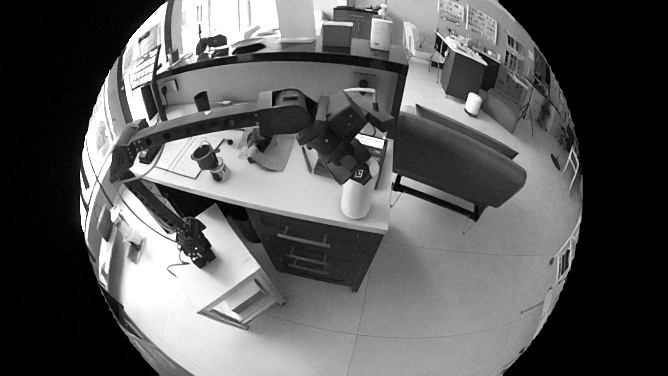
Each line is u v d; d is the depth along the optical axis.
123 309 0.852
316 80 0.904
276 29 3.047
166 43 1.594
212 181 0.733
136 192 0.441
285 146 0.840
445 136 0.972
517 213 1.579
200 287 0.680
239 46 0.755
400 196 1.675
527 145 2.258
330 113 0.407
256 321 1.125
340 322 1.151
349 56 0.652
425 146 1.056
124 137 0.305
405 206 1.624
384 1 2.603
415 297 1.230
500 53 2.507
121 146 0.294
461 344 0.984
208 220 0.850
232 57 0.699
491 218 1.556
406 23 2.405
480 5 1.797
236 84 0.968
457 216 1.573
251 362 0.951
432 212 1.595
